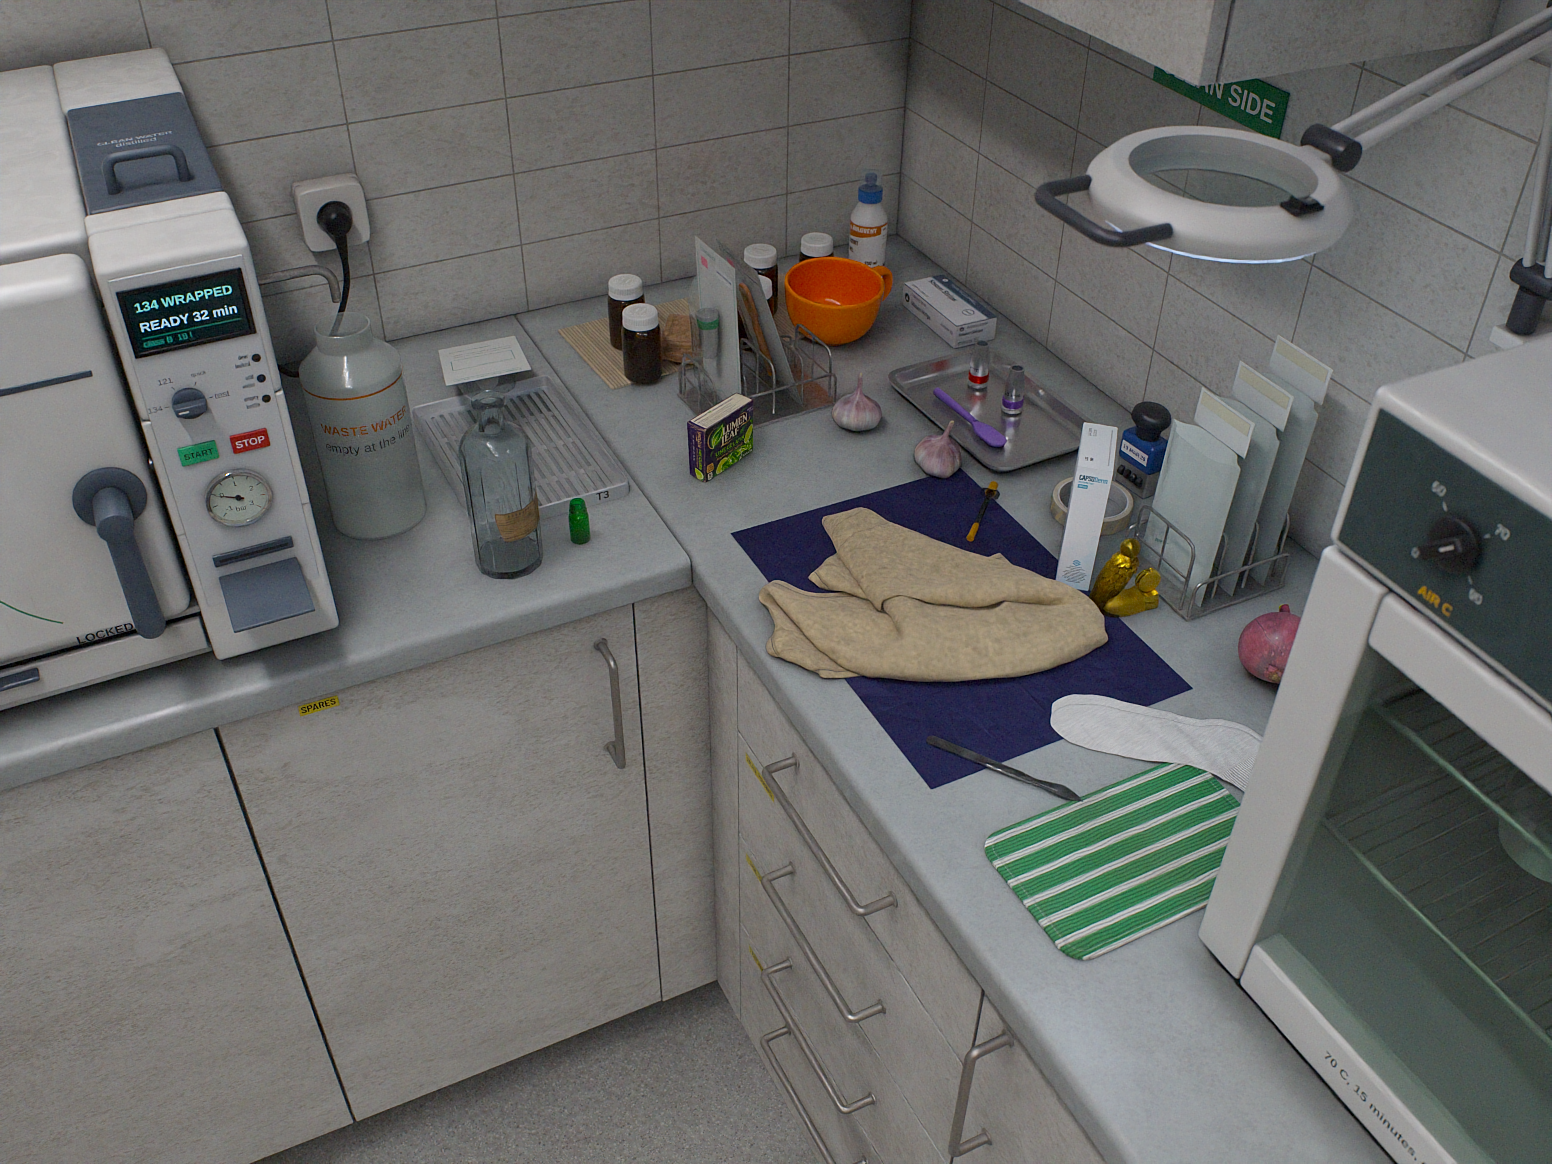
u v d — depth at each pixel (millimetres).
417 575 1448
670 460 1623
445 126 1706
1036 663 1327
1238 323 1501
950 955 1202
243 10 1523
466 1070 1853
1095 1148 1049
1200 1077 1000
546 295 1906
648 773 1676
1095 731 1274
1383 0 1056
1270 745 930
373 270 1770
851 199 2045
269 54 1563
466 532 1508
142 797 1354
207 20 1512
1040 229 1783
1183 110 1485
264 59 1563
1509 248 1170
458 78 1679
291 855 1488
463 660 1442
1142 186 843
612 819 1694
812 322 1789
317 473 1593
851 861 1361
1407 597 784
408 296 1813
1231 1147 956
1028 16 1680
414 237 1770
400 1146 1892
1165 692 1322
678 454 1633
